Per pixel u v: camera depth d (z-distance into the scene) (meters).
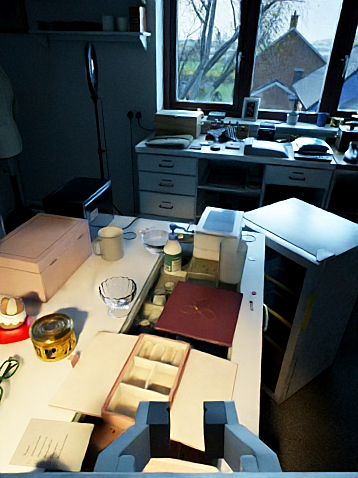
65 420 0.649
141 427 0.139
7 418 0.650
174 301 0.947
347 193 2.604
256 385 0.727
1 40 2.890
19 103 3.137
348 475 0.107
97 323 0.878
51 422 0.645
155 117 2.659
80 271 1.075
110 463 0.121
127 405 0.675
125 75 2.804
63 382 0.717
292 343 1.481
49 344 0.739
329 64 2.631
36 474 0.109
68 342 0.770
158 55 2.726
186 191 2.578
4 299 0.786
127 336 0.816
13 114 2.735
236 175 2.744
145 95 2.848
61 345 0.754
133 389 0.682
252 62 2.742
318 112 2.814
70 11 2.659
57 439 0.617
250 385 0.726
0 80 2.454
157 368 0.743
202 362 0.754
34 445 0.607
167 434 0.143
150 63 2.716
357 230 1.499
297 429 1.594
